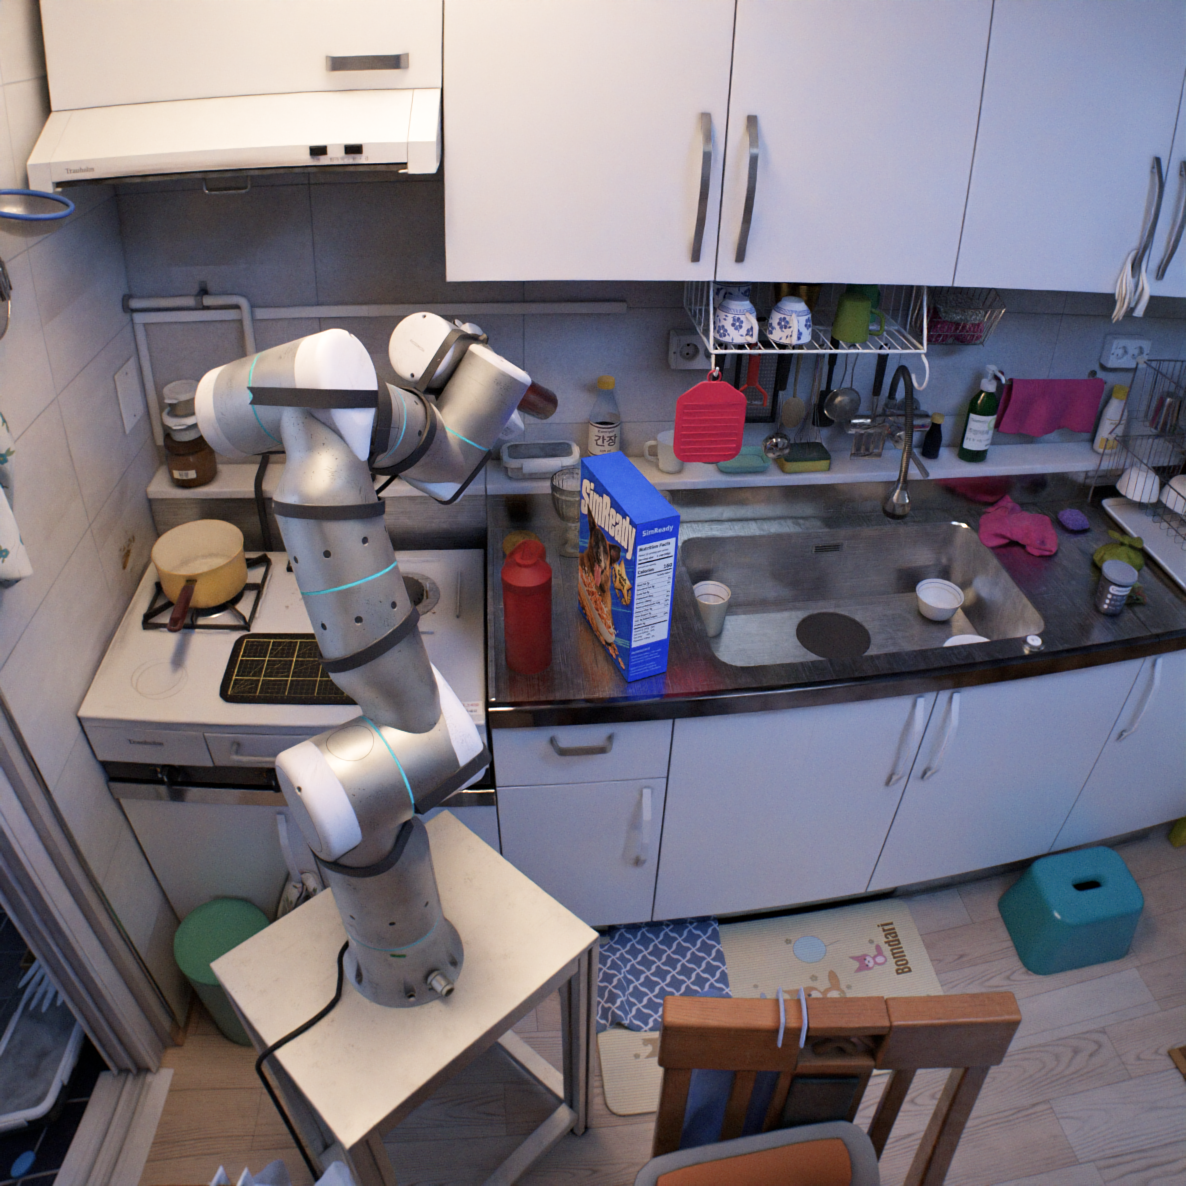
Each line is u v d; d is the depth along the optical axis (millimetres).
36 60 1139
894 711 1493
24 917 1147
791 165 1365
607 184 1340
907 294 1816
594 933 1064
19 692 1085
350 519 817
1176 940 1740
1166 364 1999
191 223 1538
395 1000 934
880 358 1659
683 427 1545
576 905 1631
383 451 1009
